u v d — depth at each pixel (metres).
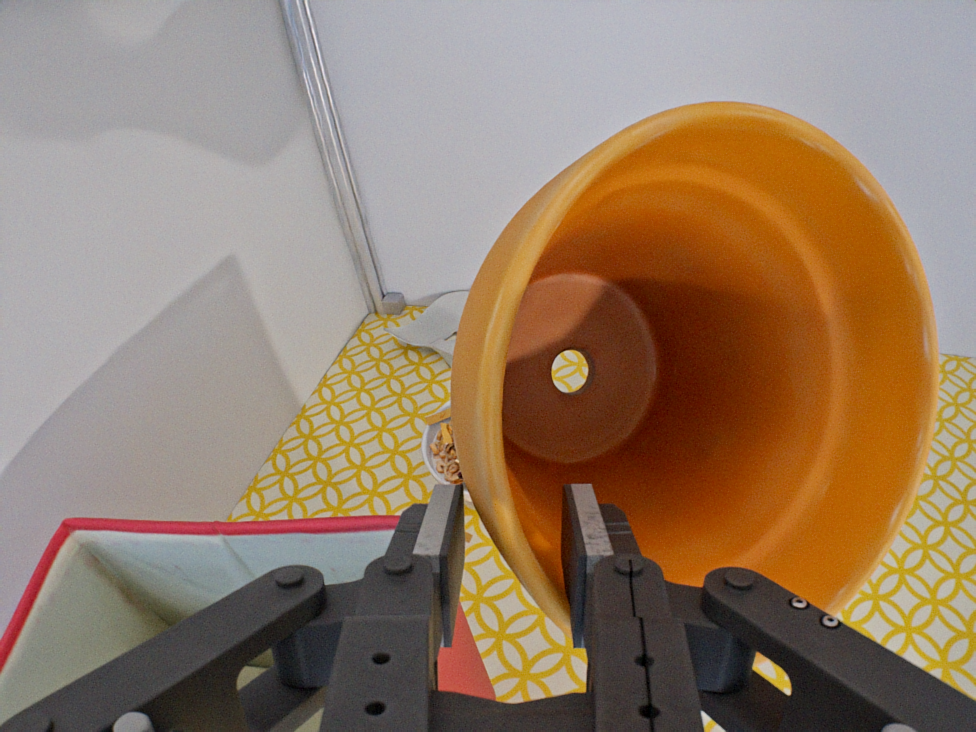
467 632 0.363
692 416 0.227
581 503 0.125
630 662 0.066
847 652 0.068
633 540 0.116
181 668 0.069
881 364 0.157
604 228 0.187
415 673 0.065
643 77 0.608
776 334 0.189
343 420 0.781
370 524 0.305
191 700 0.068
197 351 0.609
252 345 0.698
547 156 0.715
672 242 0.195
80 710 0.058
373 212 0.859
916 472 0.142
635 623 0.073
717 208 0.166
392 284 0.948
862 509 0.153
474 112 0.703
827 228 0.152
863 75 0.513
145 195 0.509
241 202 0.645
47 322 0.423
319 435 0.766
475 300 0.126
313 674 0.091
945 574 0.471
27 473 0.412
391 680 0.064
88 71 0.413
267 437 0.744
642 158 0.135
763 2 0.503
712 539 0.179
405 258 0.902
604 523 0.124
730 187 0.155
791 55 0.531
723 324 0.210
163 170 0.525
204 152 0.574
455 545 0.120
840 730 0.062
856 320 0.162
